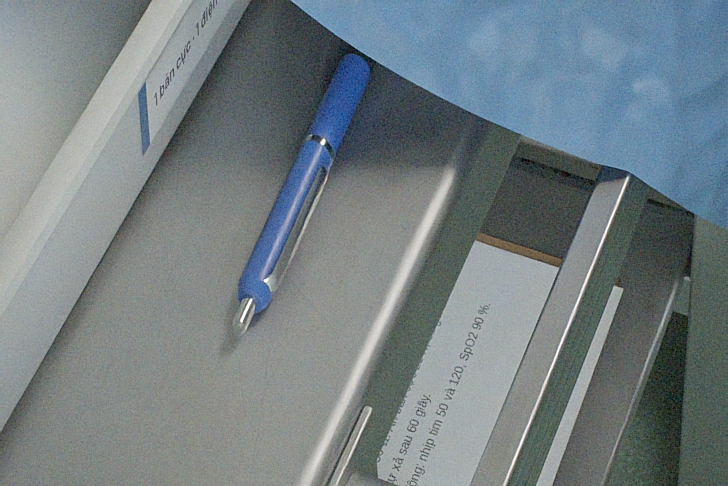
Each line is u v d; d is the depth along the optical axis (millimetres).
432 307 598
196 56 608
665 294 1359
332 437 546
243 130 615
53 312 559
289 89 624
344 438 550
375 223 589
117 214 583
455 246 607
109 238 582
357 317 569
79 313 576
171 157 610
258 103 621
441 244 594
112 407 556
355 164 604
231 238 589
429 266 587
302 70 629
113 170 572
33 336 550
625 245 612
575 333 575
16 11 649
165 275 583
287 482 537
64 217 549
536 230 1400
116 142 569
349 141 609
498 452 545
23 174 606
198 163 608
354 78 612
